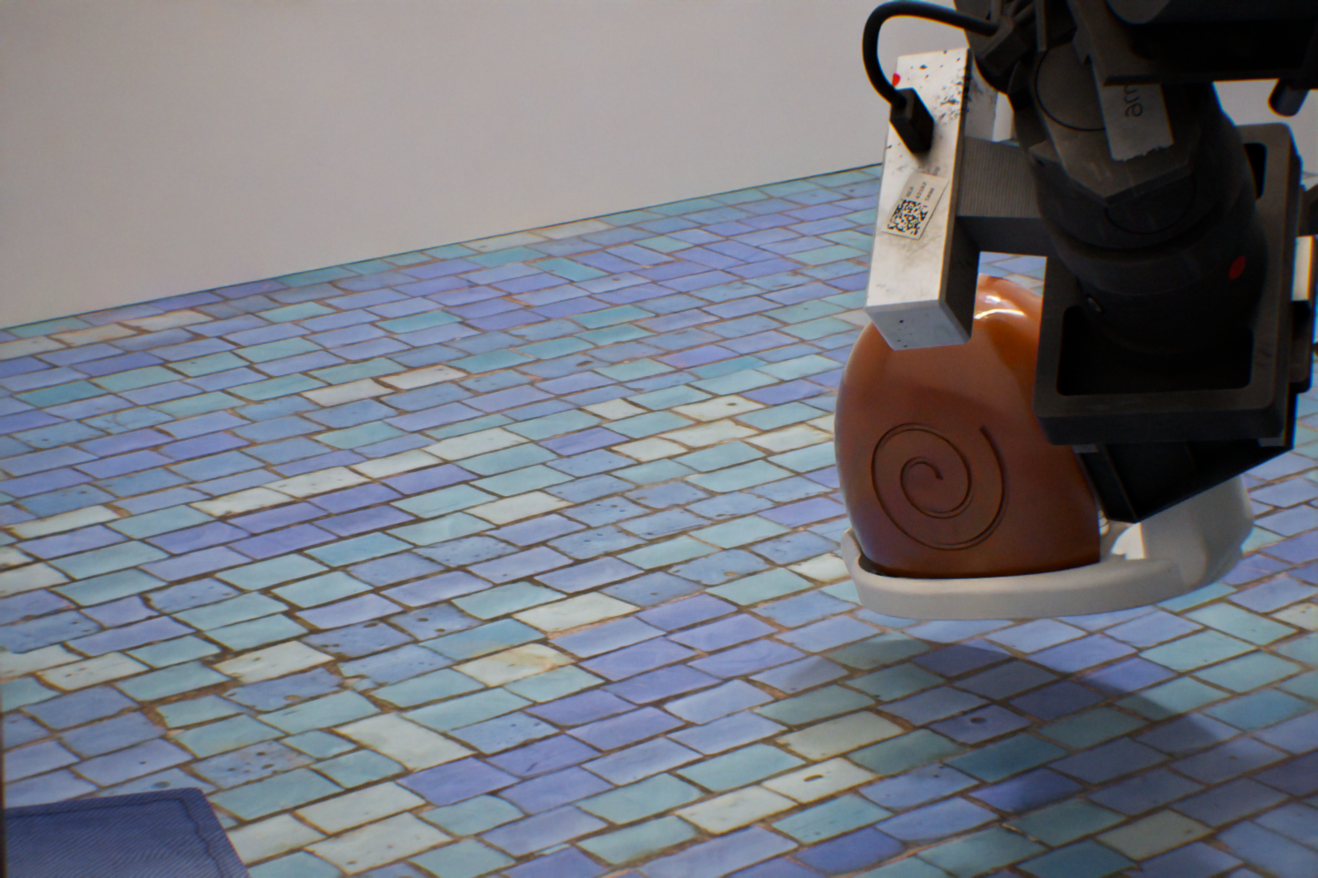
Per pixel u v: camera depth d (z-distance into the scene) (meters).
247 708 1.158
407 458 1.410
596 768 1.120
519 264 1.697
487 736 1.142
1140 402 1.027
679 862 1.054
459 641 1.221
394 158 1.688
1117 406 1.029
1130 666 1.218
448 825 1.075
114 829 1.061
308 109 1.646
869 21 0.969
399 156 1.690
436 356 1.546
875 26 0.969
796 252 1.734
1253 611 1.273
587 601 1.262
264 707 1.159
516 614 1.248
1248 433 1.027
